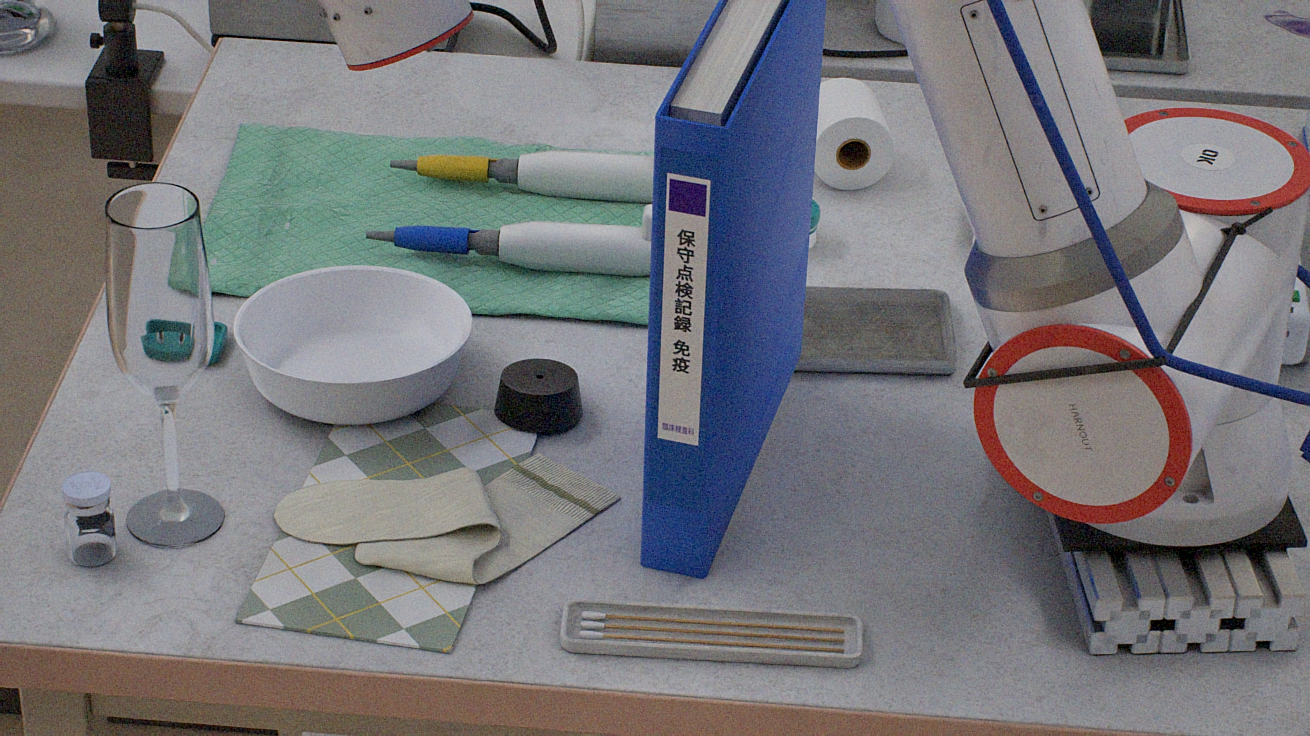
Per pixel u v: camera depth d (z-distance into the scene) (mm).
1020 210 1483
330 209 2059
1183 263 1506
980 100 1462
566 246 1985
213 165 2116
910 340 1943
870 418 1870
